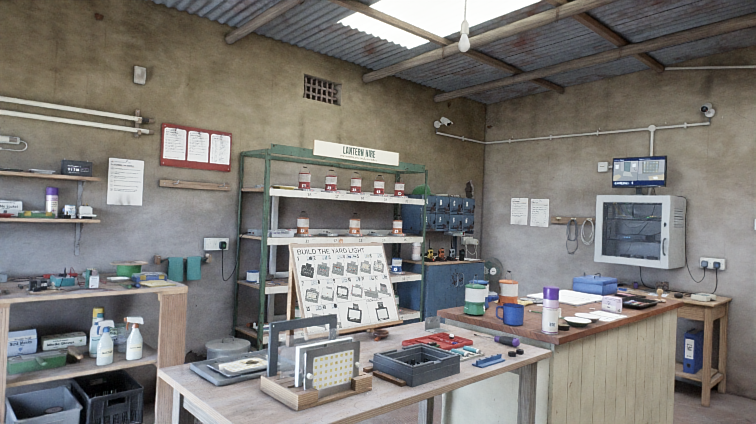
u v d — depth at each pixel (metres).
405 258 5.032
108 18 3.140
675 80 4.439
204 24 3.563
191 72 3.507
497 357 1.661
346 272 1.820
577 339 2.020
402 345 1.807
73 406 2.658
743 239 4.028
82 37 3.044
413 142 5.076
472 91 4.920
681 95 4.399
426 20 3.580
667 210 4.038
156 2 3.321
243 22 3.657
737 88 4.096
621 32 3.808
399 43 4.066
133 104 3.252
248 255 3.837
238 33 3.528
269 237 3.536
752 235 3.986
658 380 2.690
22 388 2.875
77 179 2.921
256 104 3.858
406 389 1.358
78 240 3.048
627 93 4.738
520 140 5.542
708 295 3.859
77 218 2.966
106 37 3.134
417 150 5.120
